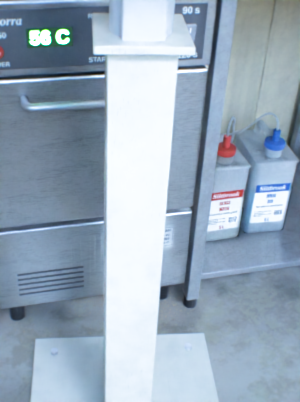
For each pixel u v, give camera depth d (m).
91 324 1.613
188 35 0.858
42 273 1.465
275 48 1.929
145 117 0.900
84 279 1.510
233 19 1.205
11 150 1.240
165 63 0.853
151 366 1.240
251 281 1.778
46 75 1.177
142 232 1.030
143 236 1.035
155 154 0.940
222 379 1.486
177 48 0.821
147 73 0.859
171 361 1.508
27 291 1.487
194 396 1.427
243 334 1.609
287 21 1.884
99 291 1.547
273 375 1.503
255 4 1.825
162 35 0.832
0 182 1.278
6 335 1.568
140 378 1.260
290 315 1.673
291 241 1.743
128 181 0.965
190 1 1.148
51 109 1.155
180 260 1.553
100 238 1.445
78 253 1.456
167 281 1.586
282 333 1.618
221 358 1.539
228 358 1.540
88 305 1.669
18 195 1.308
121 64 0.848
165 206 1.001
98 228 1.426
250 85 1.987
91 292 1.542
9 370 1.479
